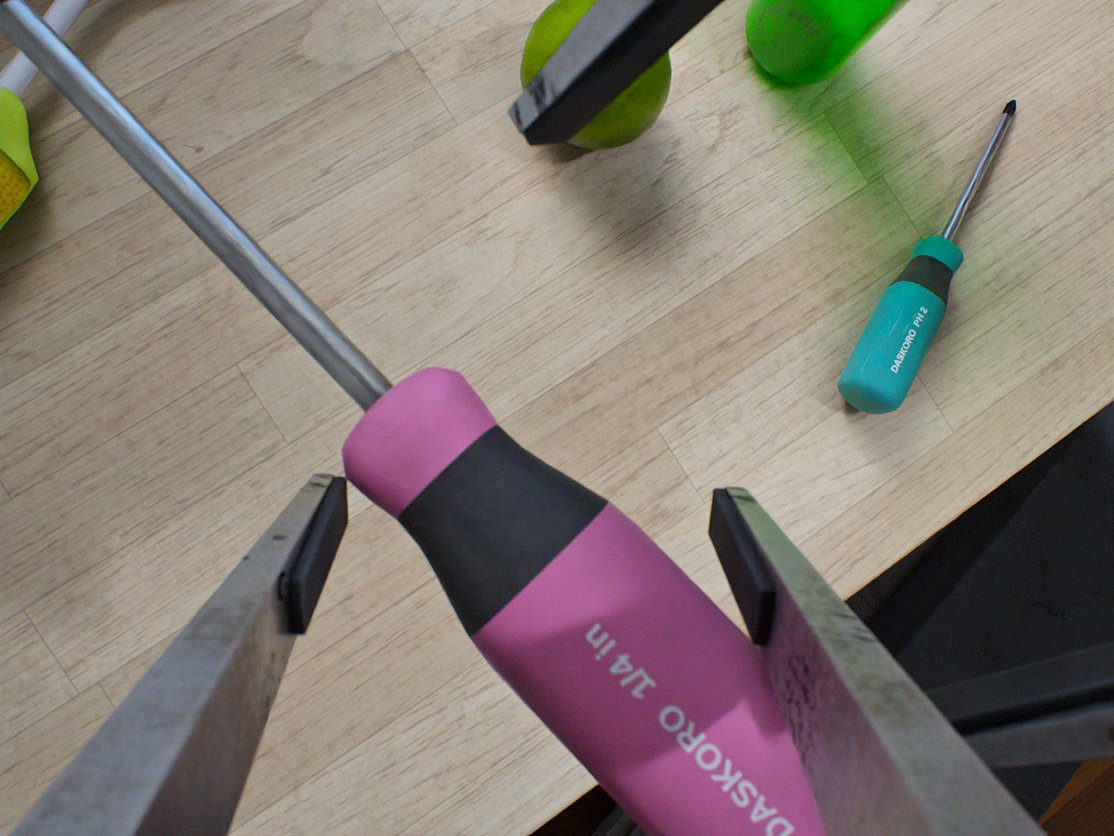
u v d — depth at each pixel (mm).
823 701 100
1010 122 497
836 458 467
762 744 123
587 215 456
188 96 430
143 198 424
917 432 475
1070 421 489
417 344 438
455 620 431
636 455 451
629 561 126
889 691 93
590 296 453
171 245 424
